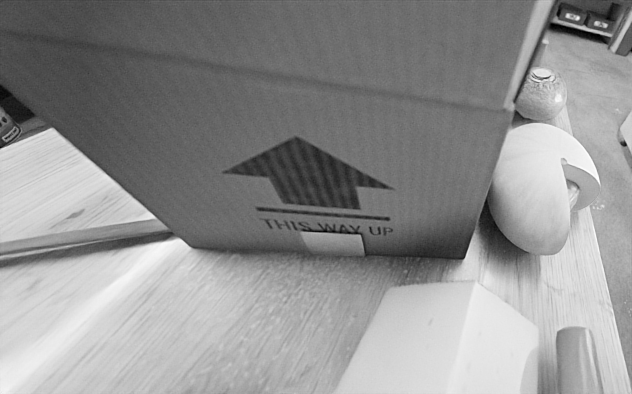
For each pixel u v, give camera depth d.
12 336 0.144
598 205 1.209
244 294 0.181
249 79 0.107
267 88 0.110
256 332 0.168
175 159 0.133
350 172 0.147
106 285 0.168
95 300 0.162
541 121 0.445
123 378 0.142
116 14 0.086
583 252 0.271
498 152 0.146
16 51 0.094
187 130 0.121
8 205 0.187
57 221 0.186
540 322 0.212
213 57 0.100
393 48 0.099
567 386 0.154
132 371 0.145
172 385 0.144
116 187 0.212
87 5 0.084
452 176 0.156
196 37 0.093
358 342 0.176
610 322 0.225
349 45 0.097
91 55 0.097
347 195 0.161
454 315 0.146
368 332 0.162
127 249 0.184
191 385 0.146
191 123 0.119
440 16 0.090
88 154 0.128
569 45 3.072
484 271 0.232
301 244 0.199
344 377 0.146
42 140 0.226
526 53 0.123
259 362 0.159
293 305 0.183
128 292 0.168
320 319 0.180
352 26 0.092
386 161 0.143
